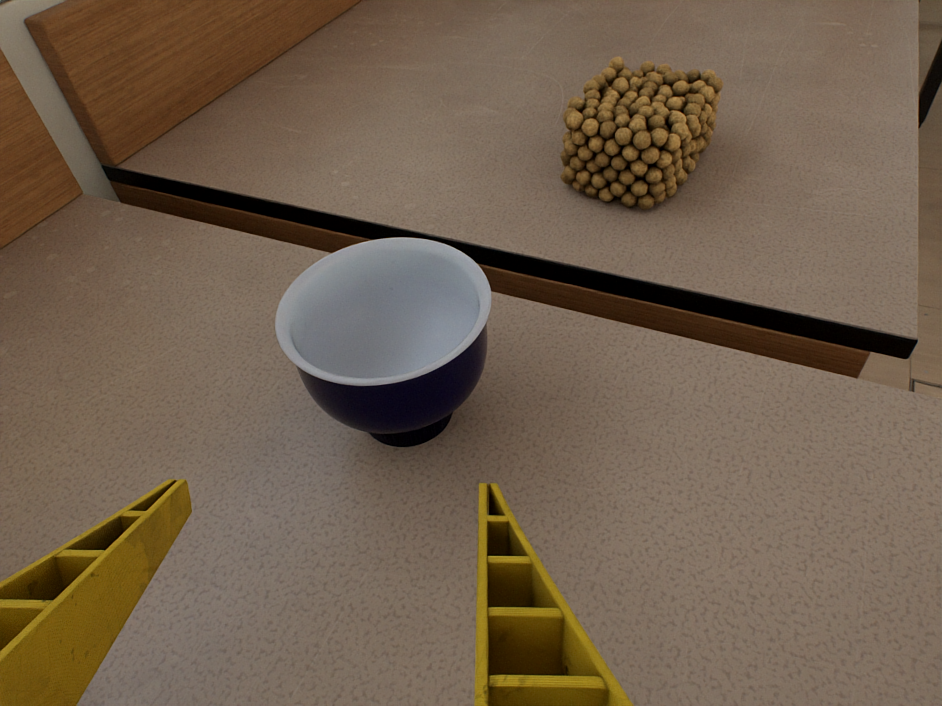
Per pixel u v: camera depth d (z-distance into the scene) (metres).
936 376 1.390
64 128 0.406
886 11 0.507
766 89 0.434
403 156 0.409
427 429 0.249
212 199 0.407
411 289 0.261
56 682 0.101
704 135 0.371
